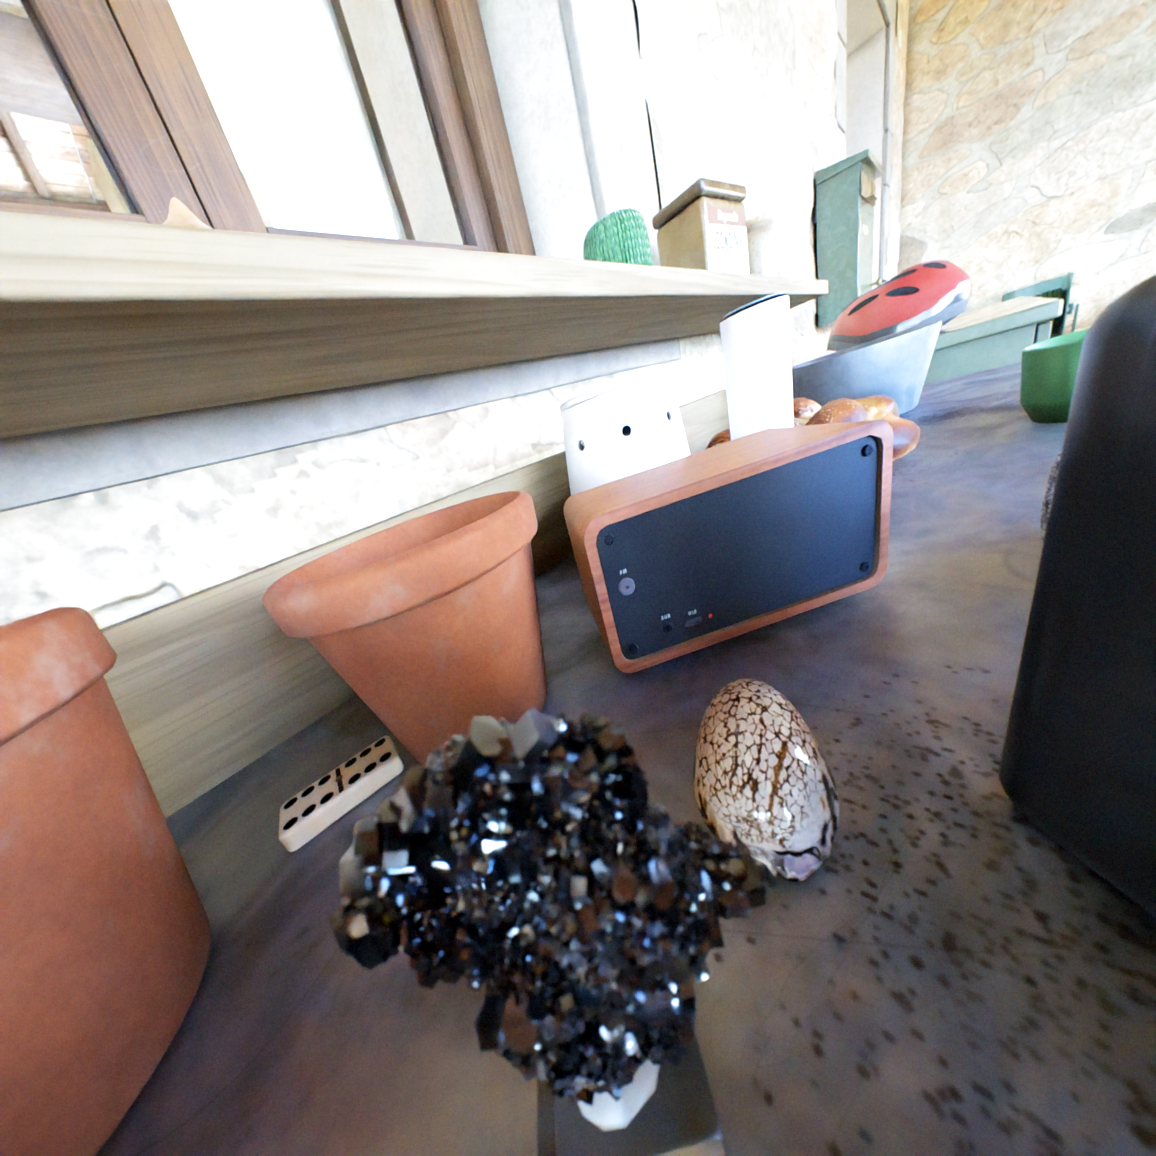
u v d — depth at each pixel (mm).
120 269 128
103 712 110
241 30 1506
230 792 213
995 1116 64
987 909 85
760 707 115
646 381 282
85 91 325
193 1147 90
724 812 104
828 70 1190
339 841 159
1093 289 2054
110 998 96
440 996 101
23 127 2686
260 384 243
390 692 146
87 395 185
